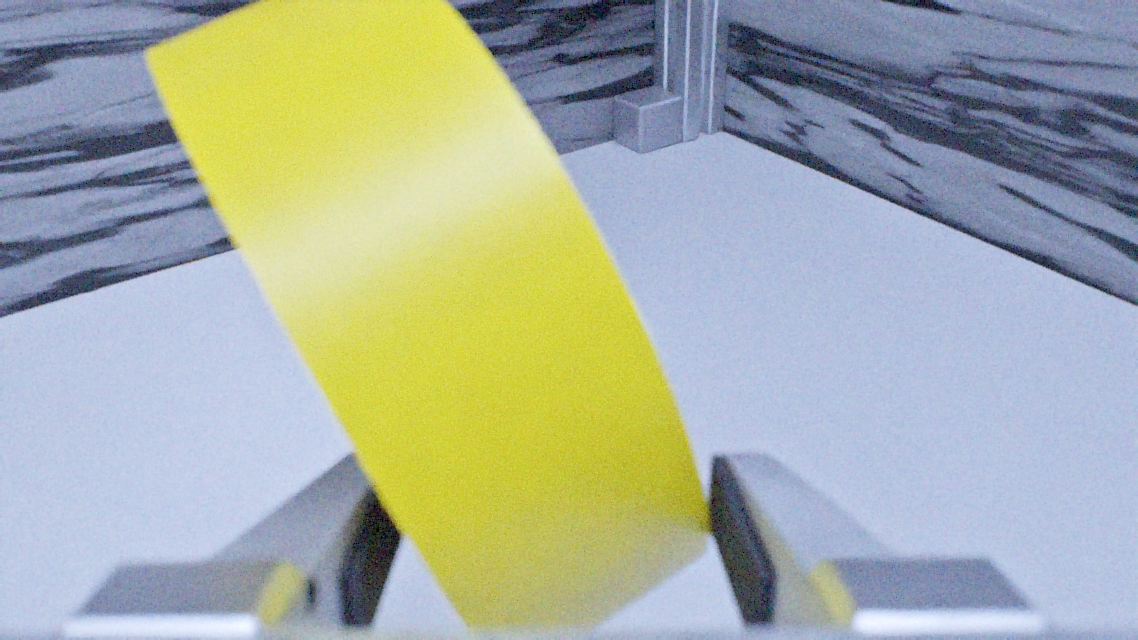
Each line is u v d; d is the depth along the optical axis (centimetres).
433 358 9.0
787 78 57.1
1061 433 34.6
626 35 60.4
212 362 41.7
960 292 43.9
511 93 9.6
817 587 7.7
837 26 52.1
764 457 12.2
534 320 9.3
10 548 32.0
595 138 63.1
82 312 46.4
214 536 32.0
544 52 57.4
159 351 42.8
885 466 33.5
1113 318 41.3
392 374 8.9
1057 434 34.6
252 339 43.3
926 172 50.1
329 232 9.0
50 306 47.1
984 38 44.2
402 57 9.8
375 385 8.8
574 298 9.4
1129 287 42.2
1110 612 27.4
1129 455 33.4
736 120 63.0
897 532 30.6
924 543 30.1
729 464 12.1
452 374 9.1
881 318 42.3
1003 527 30.6
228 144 9.3
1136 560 29.1
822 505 10.2
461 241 9.1
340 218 9.0
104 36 42.9
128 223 47.7
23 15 40.7
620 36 60.1
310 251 8.9
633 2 59.4
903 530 30.7
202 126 9.5
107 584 7.4
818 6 52.8
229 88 9.8
